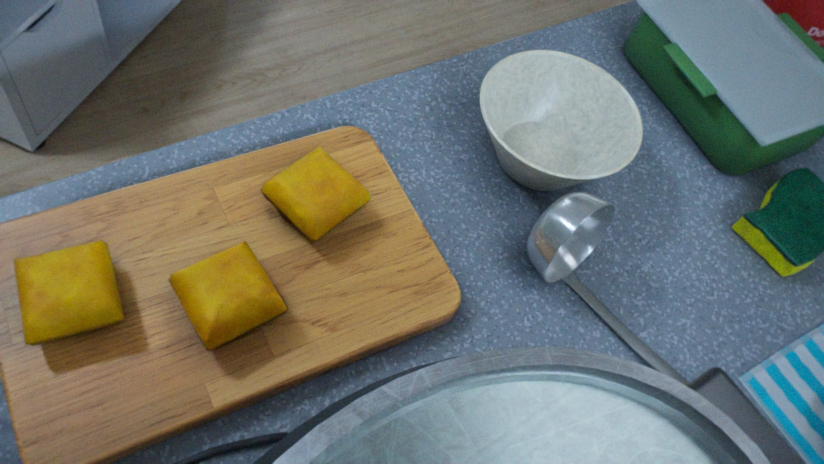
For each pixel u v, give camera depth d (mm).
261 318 510
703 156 723
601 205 560
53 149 1687
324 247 577
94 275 494
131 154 1713
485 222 638
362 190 573
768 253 656
